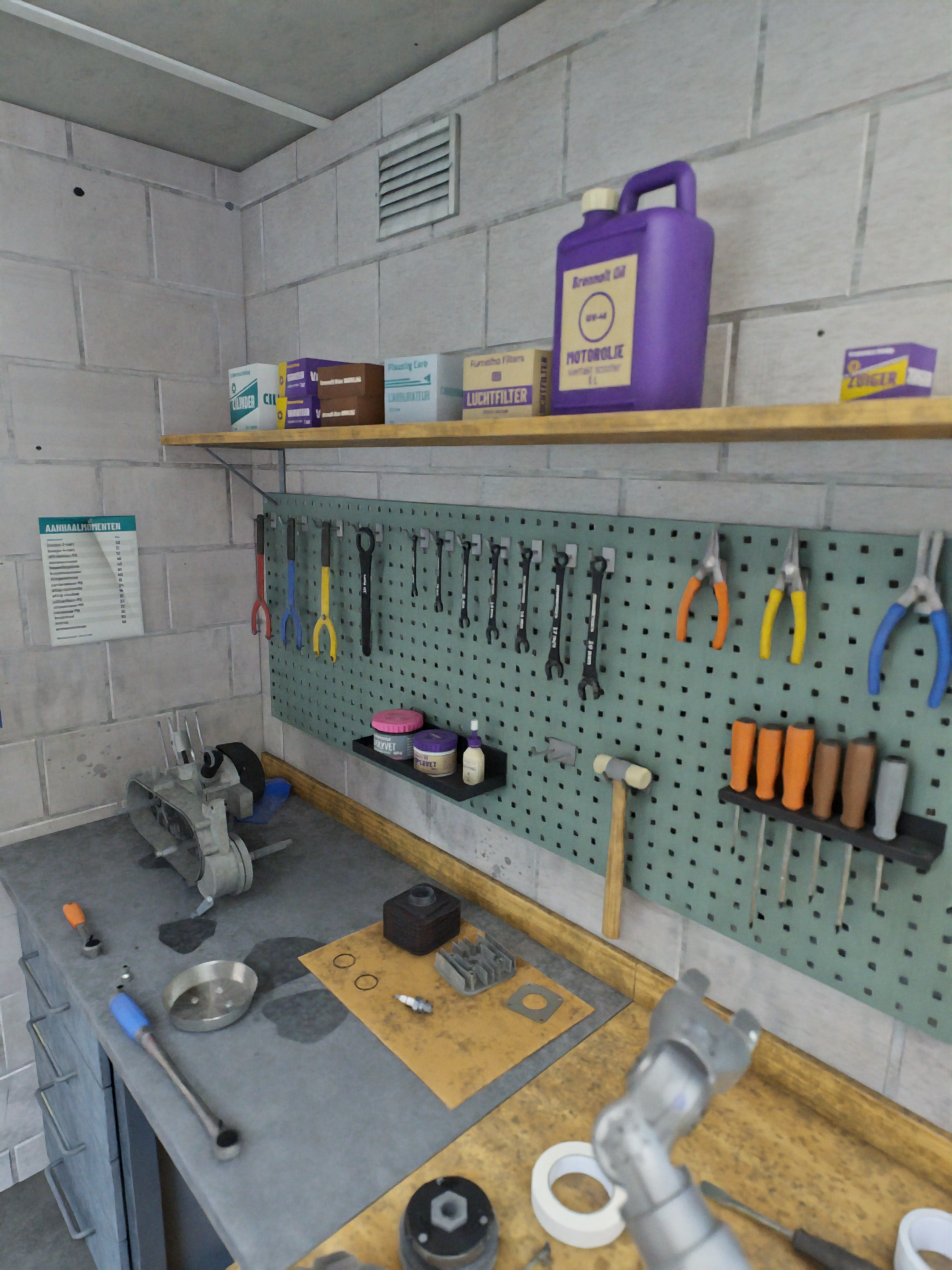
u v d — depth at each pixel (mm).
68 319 1678
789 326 971
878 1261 866
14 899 1571
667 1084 566
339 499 1717
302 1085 1095
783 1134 1031
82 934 1400
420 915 1387
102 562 1808
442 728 1559
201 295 1866
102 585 1817
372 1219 901
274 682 2060
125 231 1726
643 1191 531
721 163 1006
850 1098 1030
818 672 981
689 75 1021
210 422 1935
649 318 900
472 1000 1274
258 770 1782
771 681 1029
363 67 1371
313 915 1513
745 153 982
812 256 939
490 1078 1110
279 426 1545
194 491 1937
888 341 891
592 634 1197
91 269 1697
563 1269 850
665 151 1061
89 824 1874
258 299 1897
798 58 920
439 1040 1182
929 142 835
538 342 1277
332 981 1313
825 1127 1044
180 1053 1150
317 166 1646
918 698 899
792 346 971
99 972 1329
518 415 1120
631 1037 1203
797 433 814
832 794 954
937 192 836
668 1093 562
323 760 1972
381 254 1539
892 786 893
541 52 1188
